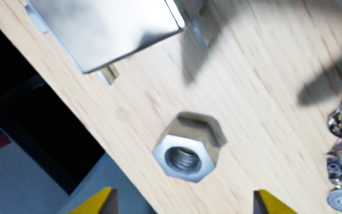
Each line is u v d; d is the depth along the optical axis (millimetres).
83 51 117
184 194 198
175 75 147
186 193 197
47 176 1830
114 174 1470
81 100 176
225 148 165
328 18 115
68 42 117
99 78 162
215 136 162
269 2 117
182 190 196
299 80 131
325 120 139
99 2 104
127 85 160
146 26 104
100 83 164
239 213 193
